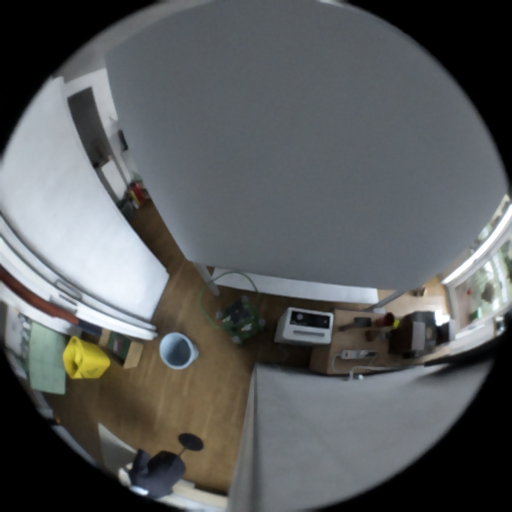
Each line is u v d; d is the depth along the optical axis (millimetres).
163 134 329
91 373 790
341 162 325
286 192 443
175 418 843
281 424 134
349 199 406
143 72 160
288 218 525
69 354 723
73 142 351
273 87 215
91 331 758
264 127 299
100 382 882
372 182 337
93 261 715
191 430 785
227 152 369
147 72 164
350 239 538
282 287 1326
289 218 524
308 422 155
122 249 966
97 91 709
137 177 2114
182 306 1475
